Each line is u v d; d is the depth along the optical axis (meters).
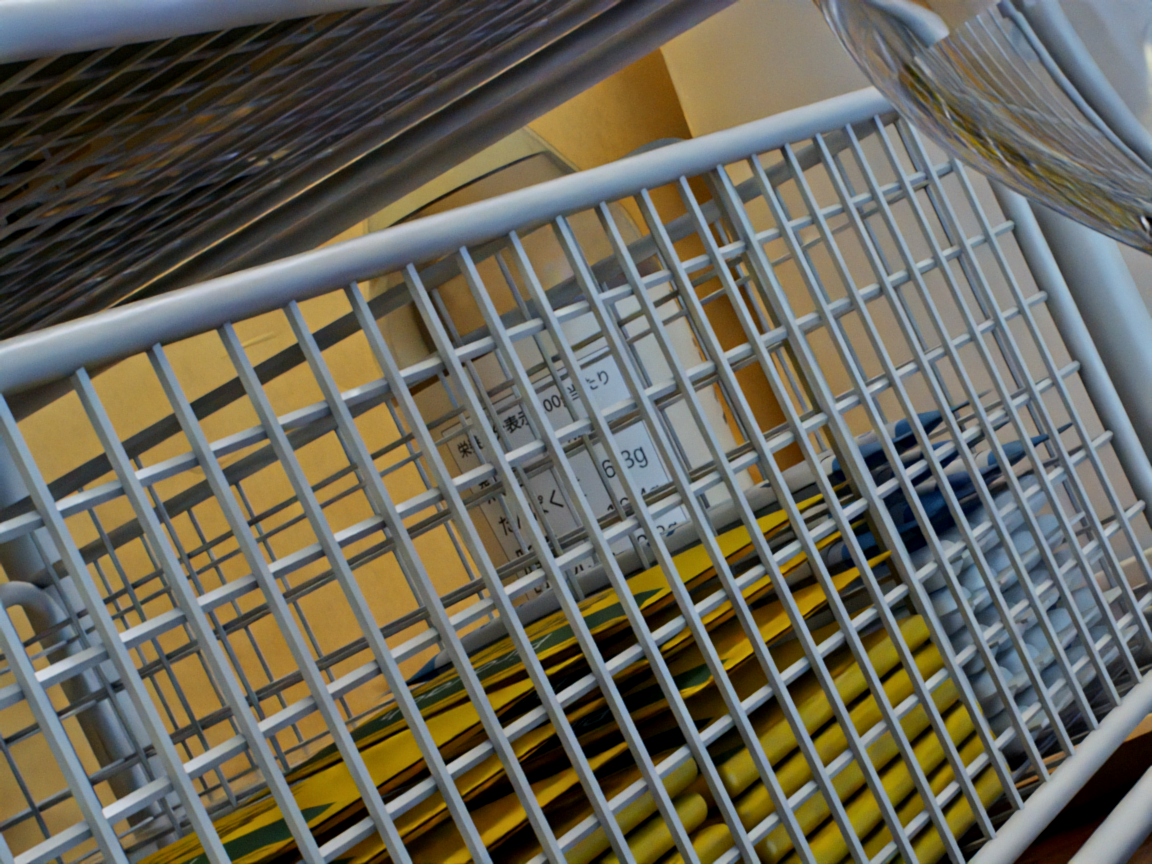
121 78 0.391
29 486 0.257
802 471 0.460
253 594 0.719
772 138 0.415
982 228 0.477
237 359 0.290
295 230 0.558
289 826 0.270
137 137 0.447
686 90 0.752
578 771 0.315
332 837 0.320
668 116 1.017
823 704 0.388
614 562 0.336
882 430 0.412
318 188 0.527
